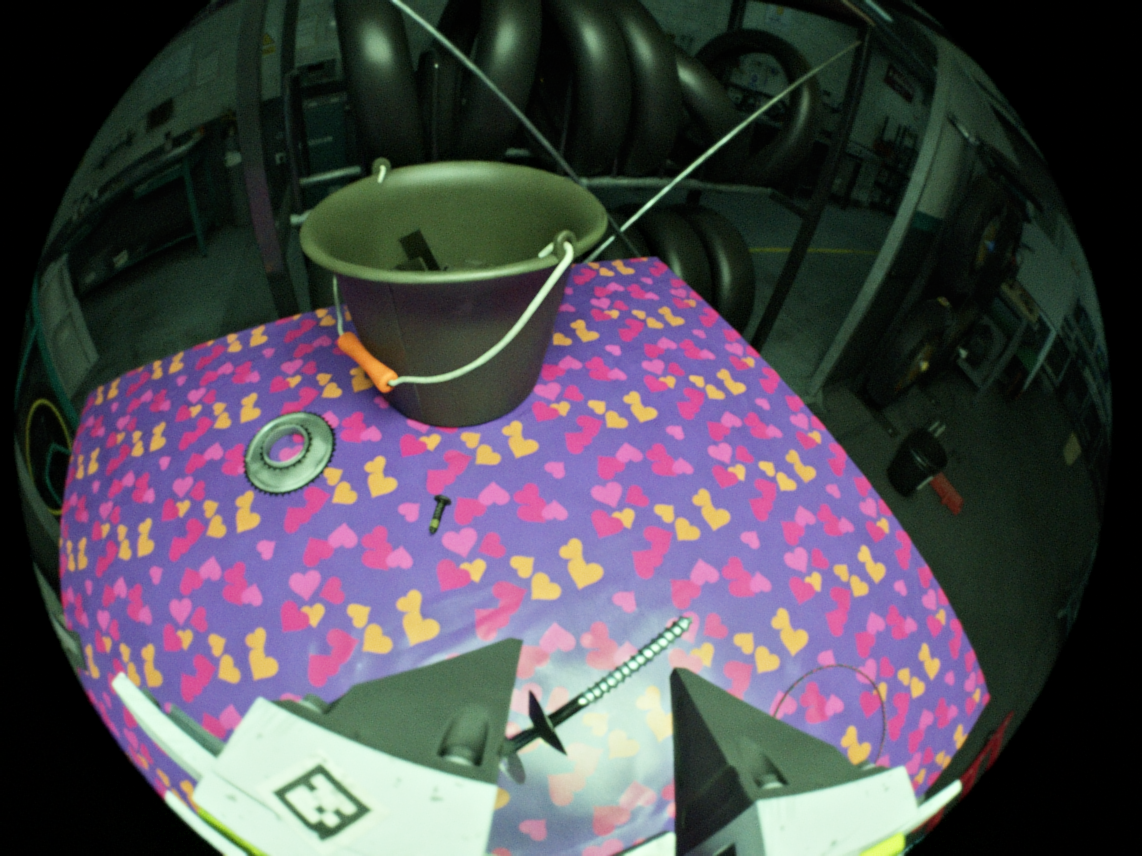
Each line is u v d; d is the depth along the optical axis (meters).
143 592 0.307
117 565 0.312
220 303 1.991
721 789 0.065
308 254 0.333
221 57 1.580
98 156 1.186
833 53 3.459
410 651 0.349
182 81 1.476
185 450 0.442
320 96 2.244
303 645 0.331
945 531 1.502
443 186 0.521
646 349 0.666
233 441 0.465
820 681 0.354
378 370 0.425
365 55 0.494
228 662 0.297
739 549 0.456
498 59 0.594
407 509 0.445
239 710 0.269
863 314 1.589
